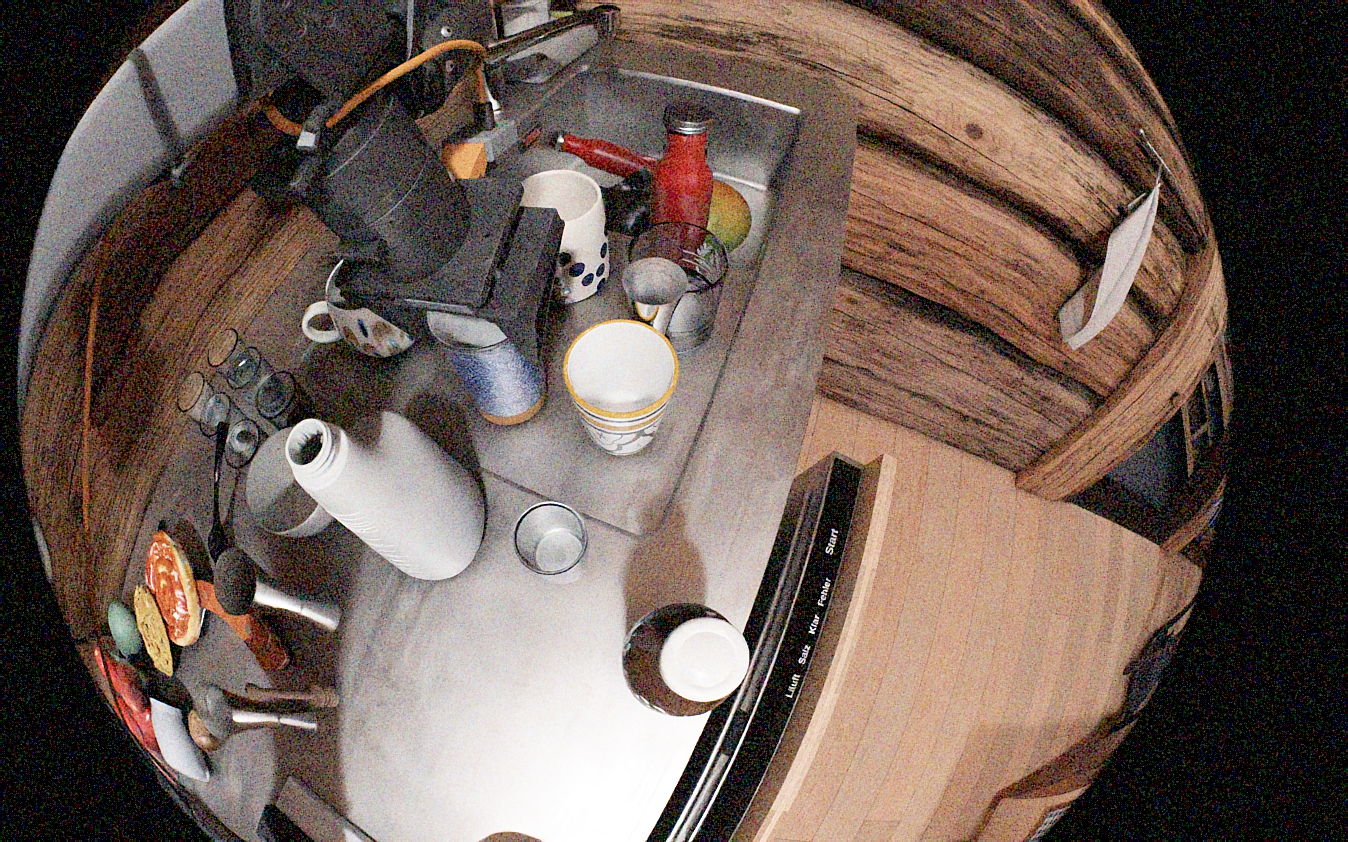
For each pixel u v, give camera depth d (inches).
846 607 15.32
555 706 11.92
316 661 12.00
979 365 42.19
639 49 31.90
